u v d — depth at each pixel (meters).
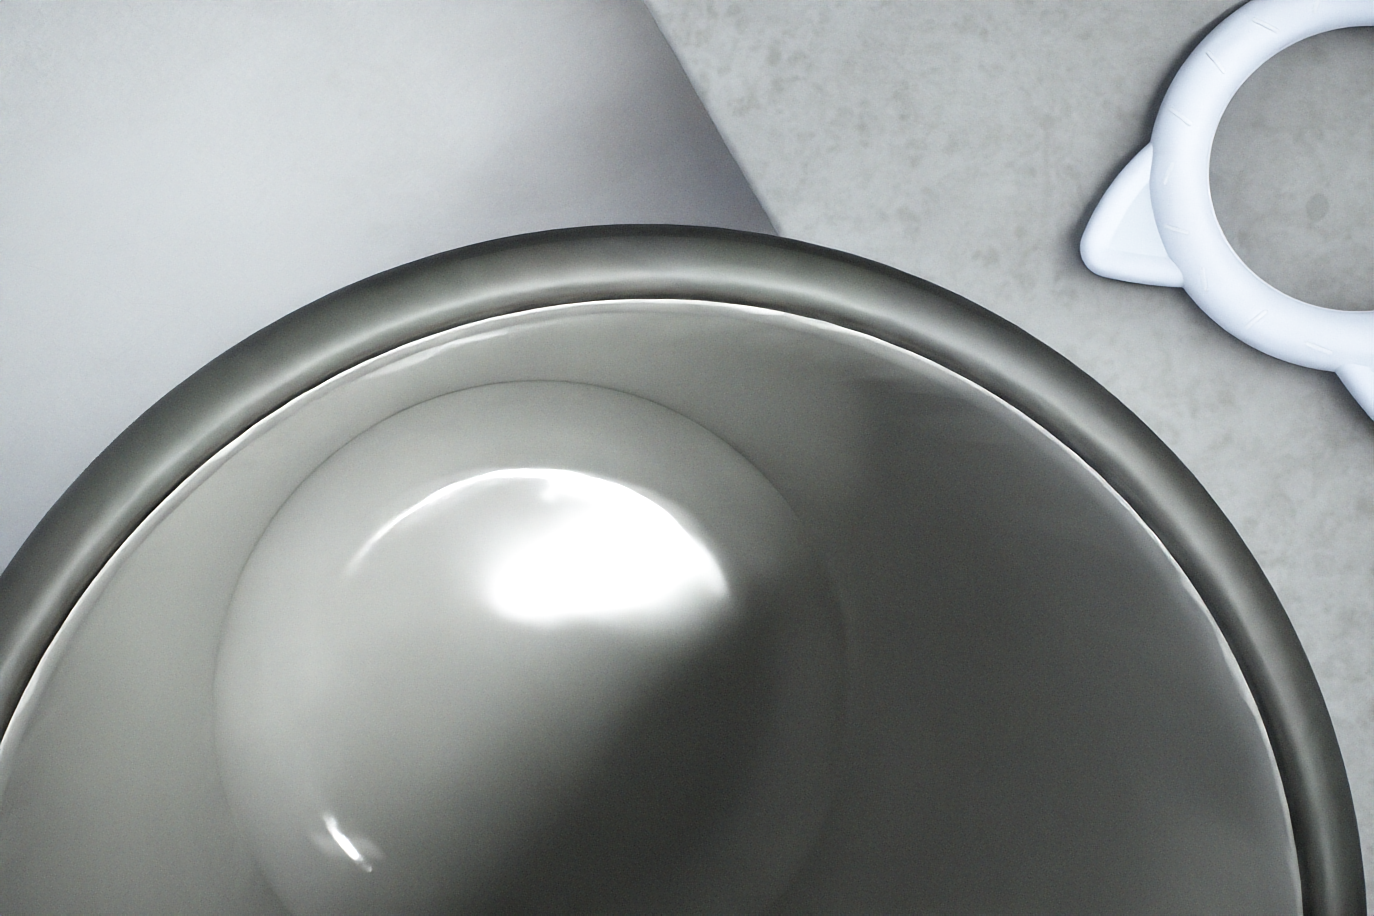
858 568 0.202
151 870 0.161
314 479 0.216
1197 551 0.106
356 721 0.223
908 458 0.142
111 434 0.625
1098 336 0.426
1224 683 0.110
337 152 0.536
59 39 0.433
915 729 0.192
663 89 0.597
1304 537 0.408
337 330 0.100
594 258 0.101
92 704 0.125
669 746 0.228
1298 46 0.423
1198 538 0.106
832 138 0.449
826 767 0.225
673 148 0.638
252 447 0.107
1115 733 0.133
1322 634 0.404
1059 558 0.127
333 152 0.535
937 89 0.444
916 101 0.445
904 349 0.105
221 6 0.452
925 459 0.138
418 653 0.224
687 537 0.228
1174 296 0.422
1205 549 0.106
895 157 0.444
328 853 0.222
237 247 0.556
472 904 0.225
